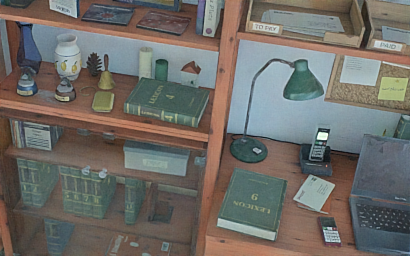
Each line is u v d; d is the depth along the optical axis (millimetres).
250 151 1903
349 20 1609
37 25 1933
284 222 1651
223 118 1645
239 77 1912
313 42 1464
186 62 1914
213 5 1509
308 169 1844
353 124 1941
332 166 1911
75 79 1902
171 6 1692
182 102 1762
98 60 1898
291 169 1876
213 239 1584
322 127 1807
